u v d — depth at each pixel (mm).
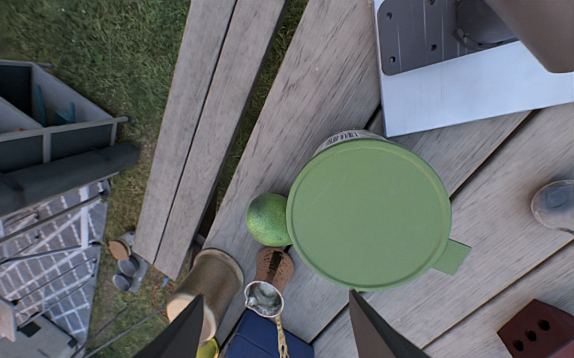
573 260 267
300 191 204
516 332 297
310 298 390
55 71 1307
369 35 248
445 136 260
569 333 250
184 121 687
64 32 1208
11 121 917
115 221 1592
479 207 275
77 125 1016
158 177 785
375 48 251
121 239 1470
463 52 216
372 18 243
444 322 338
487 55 220
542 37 120
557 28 112
